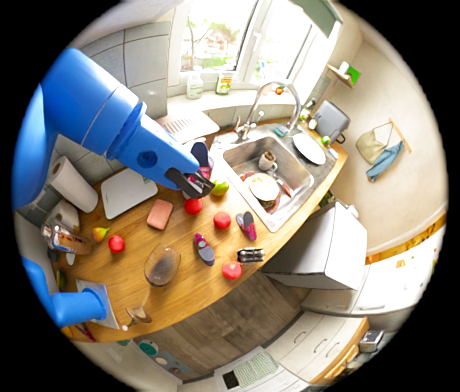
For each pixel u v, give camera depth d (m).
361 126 0.957
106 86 0.056
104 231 0.310
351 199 1.461
